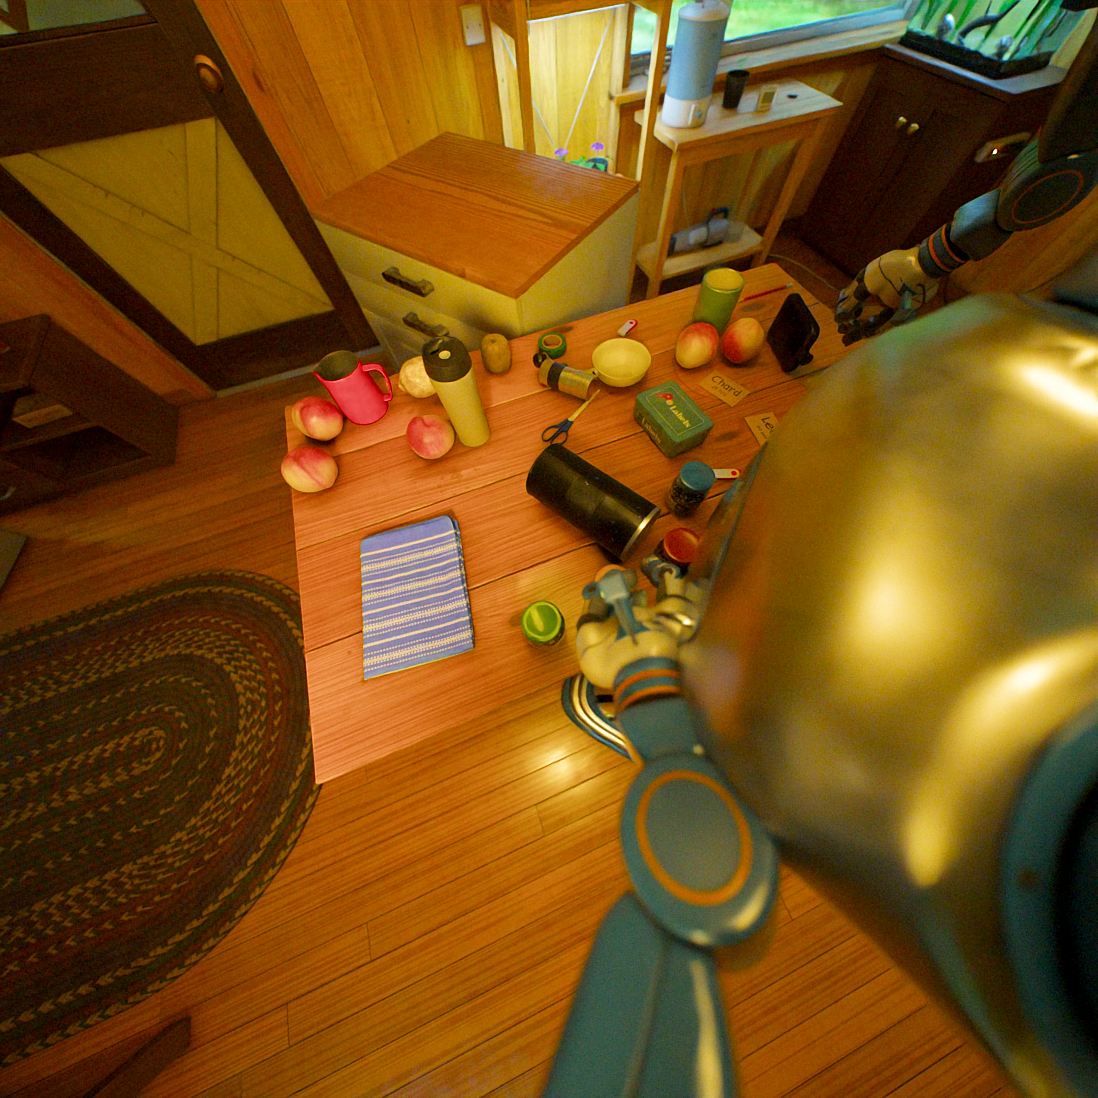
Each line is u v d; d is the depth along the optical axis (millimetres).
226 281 1466
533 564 564
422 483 636
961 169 1474
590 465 531
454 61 1198
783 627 146
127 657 1257
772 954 892
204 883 986
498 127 1368
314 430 635
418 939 927
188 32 989
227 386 1793
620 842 157
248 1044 860
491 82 1267
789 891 939
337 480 646
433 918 943
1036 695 97
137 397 1568
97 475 1550
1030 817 92
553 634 432
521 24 981
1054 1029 87
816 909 923
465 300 905
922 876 99
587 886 959
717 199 1902
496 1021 861
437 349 527
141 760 1120
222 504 1524
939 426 156
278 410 1746
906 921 103
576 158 1536
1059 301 199
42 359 1255
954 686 106
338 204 987
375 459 663
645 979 124
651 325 792
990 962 92
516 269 825
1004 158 1506
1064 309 156
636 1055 112
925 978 104
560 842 1000
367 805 1054
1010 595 114
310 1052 851
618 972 128
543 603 449
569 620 524
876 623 126
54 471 1483
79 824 1055
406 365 667
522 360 760
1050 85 1297
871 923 117
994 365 160
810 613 141
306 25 1044
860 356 210
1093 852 84
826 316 782
